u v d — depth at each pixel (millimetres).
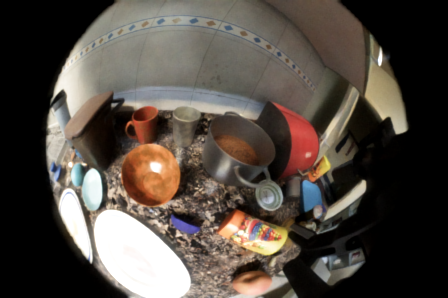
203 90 308
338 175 63
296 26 118
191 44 179
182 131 256
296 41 188
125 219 85
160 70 205
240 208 231
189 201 205
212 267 94
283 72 313
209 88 309
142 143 237
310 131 384
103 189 91
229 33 175
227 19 128
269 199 263
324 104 553
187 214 181
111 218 57
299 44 198
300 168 363
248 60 262
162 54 168
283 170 288
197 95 314
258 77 319
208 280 56
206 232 164
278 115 312
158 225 133
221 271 87
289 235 52
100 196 69
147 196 159
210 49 209
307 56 243
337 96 522
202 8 74
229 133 362
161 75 219
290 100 435
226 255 129
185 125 243
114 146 179
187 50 191
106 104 97
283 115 294
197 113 286
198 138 346
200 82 284
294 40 186
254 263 113
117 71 112
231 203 235
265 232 134
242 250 145
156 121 241
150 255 60
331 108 635
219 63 253
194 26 130
